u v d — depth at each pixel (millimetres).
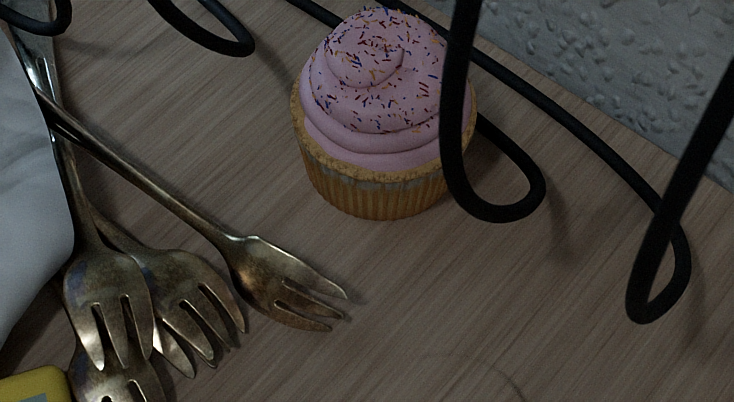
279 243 375
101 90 409
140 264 355
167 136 398
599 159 397
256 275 351
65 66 414
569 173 393
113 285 339
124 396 333
